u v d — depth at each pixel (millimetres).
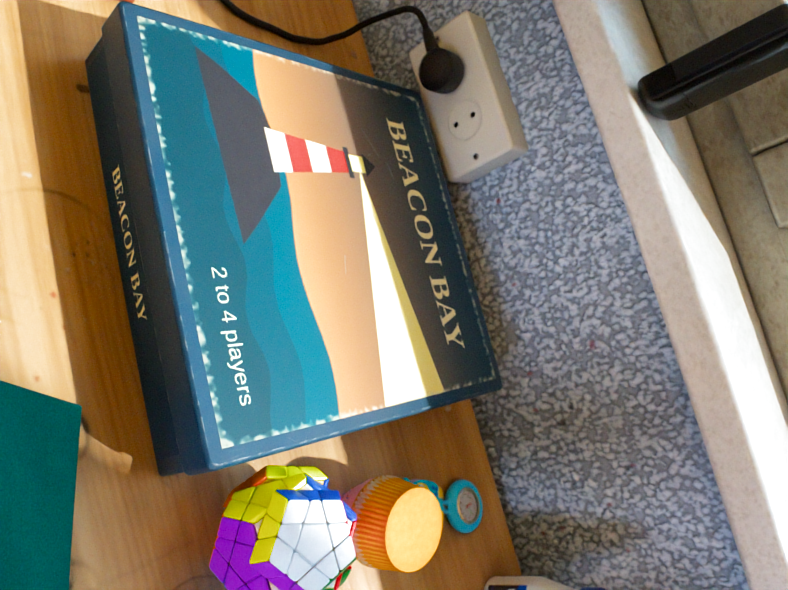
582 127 493
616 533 505
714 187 504
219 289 334
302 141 415
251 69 400
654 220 408
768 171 457
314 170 415
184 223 330
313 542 314
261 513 314
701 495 458
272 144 394
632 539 496
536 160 523
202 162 350
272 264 366
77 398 321
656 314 470
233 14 489
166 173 331
